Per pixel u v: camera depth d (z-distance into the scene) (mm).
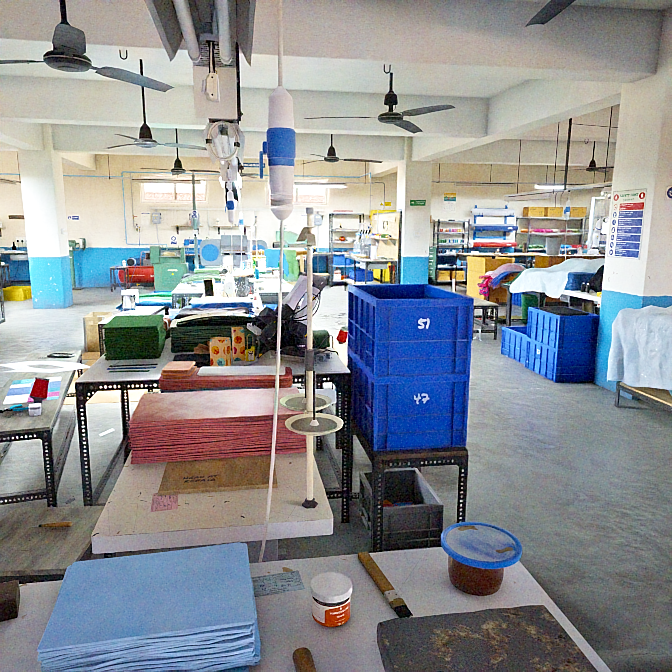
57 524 1778
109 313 6820
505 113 7117
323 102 7201
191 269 13635
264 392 1904
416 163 10504
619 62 4516
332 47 4161
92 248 13203
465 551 1085
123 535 1290
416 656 878
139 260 13412
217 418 1653
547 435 4084
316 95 7173
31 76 6640
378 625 949
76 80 6724
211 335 3138
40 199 9624
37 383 3191
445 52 4293
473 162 10881
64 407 4631
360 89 7078
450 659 873
